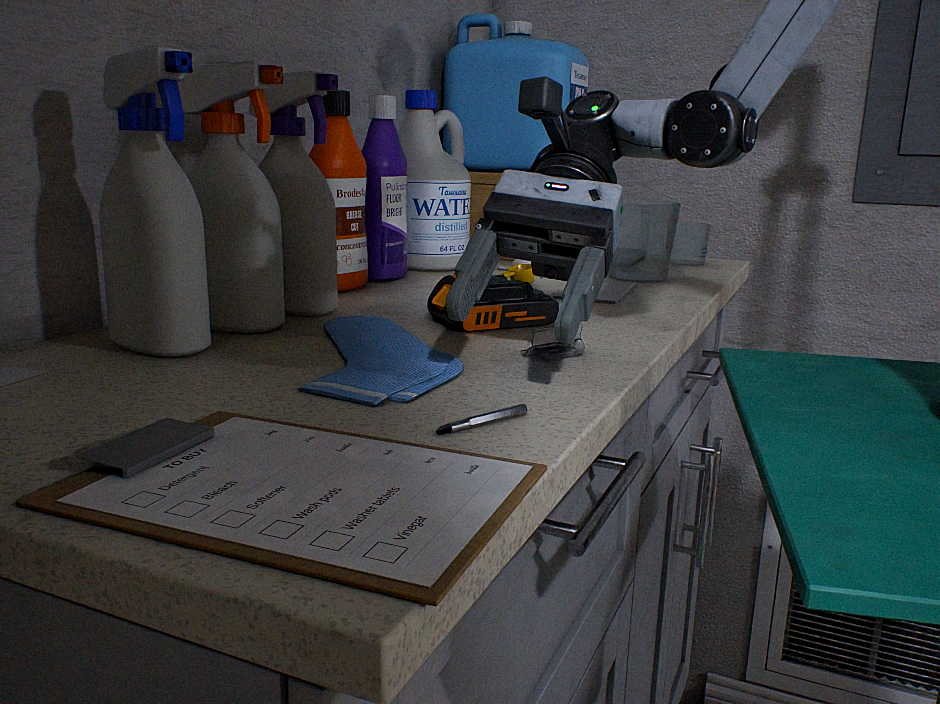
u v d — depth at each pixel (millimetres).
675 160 1420
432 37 1303
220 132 731
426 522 384
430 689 438
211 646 337
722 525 1528
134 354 683
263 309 758
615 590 823
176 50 630
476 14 1321
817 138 1321
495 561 395
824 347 1385
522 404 553
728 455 1494
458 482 430
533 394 599
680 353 822
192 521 380
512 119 1259
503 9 1488
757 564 1516
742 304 1426
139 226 648
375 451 471
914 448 519
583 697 749
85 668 378
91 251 759
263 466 446
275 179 818
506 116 1262
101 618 365
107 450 446
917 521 416
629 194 1466
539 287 1054
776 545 1489
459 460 460
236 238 740
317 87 798
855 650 1501
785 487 454
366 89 1148
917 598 344
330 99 938
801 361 729
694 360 1180
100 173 758
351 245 976
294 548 357
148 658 357
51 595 378
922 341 1322
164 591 342
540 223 599
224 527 375
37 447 475
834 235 1341
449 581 334
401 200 1061
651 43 1395
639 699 1103
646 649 1105
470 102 1282
